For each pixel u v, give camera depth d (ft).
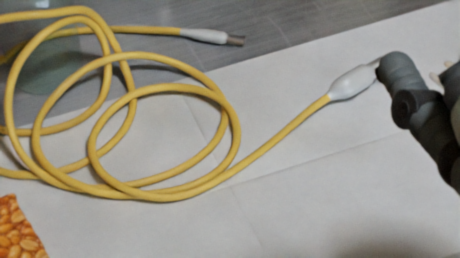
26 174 2.451
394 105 1.765
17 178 2.458
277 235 2.345
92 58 2.693
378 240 2.328
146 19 2.772
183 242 2.341
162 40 2.724
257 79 2.630
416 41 2.691
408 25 2.726
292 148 2.493
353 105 2.568
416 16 2.745
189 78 2.639
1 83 2.651
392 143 2.492
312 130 2.524
